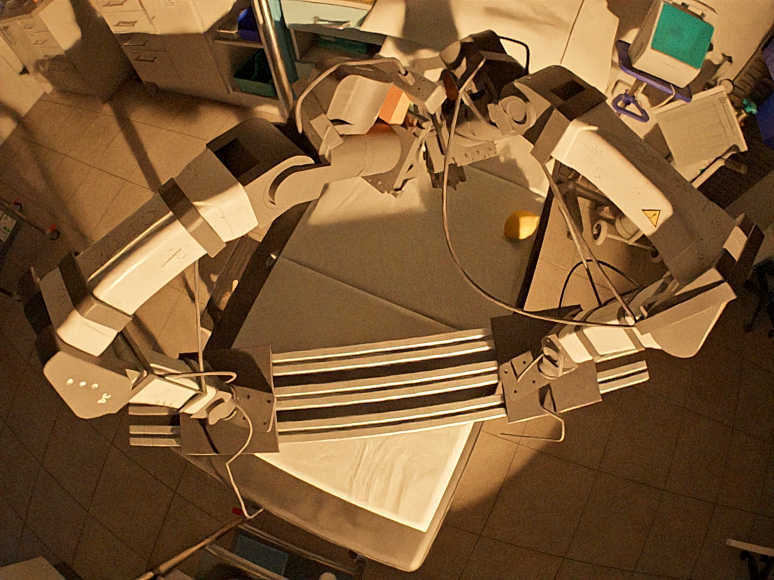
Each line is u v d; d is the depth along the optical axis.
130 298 0.248
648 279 1.575
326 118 0.282
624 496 1.248
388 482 0.627
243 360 0.653
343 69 0.269
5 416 1.298
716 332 1.480
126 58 1.990
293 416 0.665
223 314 0.734
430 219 0.801
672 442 1.314
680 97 0.826
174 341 1.471
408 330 0.721
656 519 1.200
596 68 0.756
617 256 1.612
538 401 0.630
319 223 0.797
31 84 1.971
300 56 1.328
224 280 1.320
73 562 1.085
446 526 1.240
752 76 0.849
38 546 1.083
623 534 1.190
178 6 1.218
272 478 0.625
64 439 1.292
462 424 0.662
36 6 1.167
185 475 1.283
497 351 0.661
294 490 0.619
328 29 1.125
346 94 0.280
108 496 1.222
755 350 1.441
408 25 0.783
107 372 0.248
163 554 1.156
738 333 1.476
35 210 1.725
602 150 0.274
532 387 0.629
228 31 1.365
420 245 0.780
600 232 1.560
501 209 0.811
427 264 0.766
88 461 1.268
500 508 1.260
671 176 0.250
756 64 0.792
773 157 1.033
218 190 0.253
